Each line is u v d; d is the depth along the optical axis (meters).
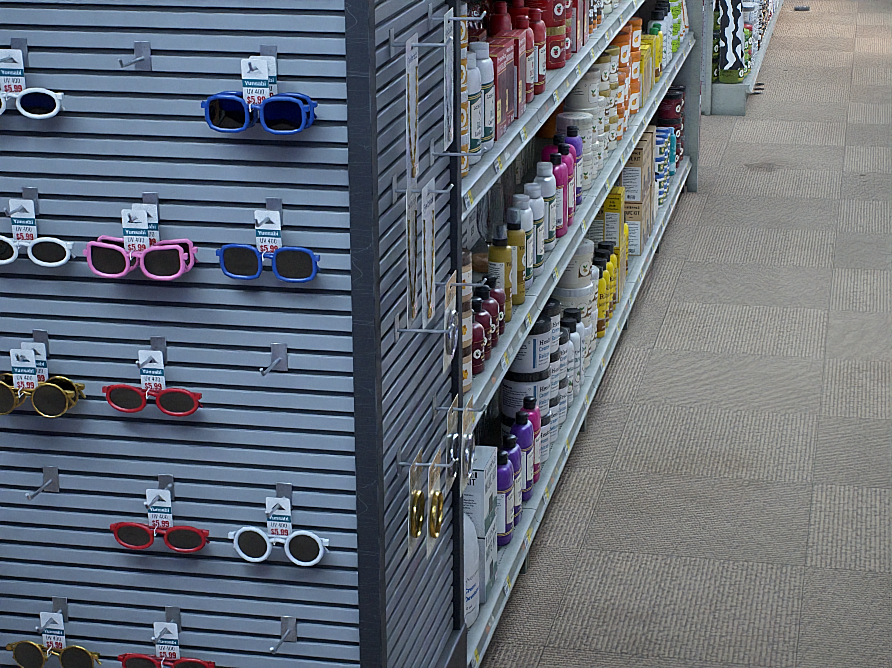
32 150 2.645
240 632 2.804
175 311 2.671
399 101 2.724
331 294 2.624
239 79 2.561
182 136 2.596
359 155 2.540
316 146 2.567
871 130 8.887
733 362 5.750
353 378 2.634
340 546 2.724
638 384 5.569
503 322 3.916
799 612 4.157
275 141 2.577
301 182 2.580
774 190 7.798
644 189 6.318
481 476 3.791
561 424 4.837
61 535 2.811
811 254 6.880
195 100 2.578
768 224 7.285
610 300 5.648
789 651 3.986
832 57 10.749
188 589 2.794
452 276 3.005
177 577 2.792
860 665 3.926
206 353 2.680
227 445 2.721
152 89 2.584
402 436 2.856
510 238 4.071
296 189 2.586
